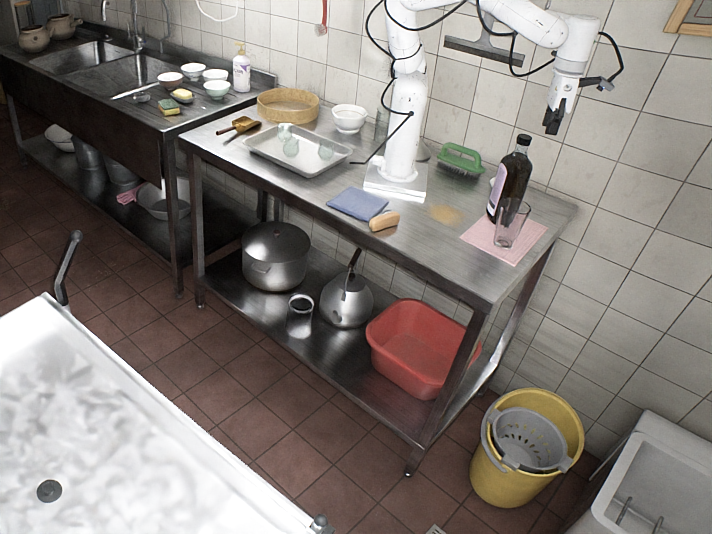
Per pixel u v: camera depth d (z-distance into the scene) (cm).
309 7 192.4
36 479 108.0
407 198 148.4
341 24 183.7
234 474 98.7
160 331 235.1
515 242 126.3
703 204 111.6
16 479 108.3
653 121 113.7
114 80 281.5
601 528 115.4
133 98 231.3
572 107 128.3
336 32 187.2
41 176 362.6
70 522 99.4
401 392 170.7
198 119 206.4
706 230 112.9
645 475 133.6
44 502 103.3
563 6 120.4
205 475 105.5
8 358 137.9
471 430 174.1
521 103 140.2
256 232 223.4
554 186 140.7
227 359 217.9
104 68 275.1
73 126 267.1
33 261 285.6
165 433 115.0
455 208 142.0
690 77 105.2
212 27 242.8
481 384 167.8
